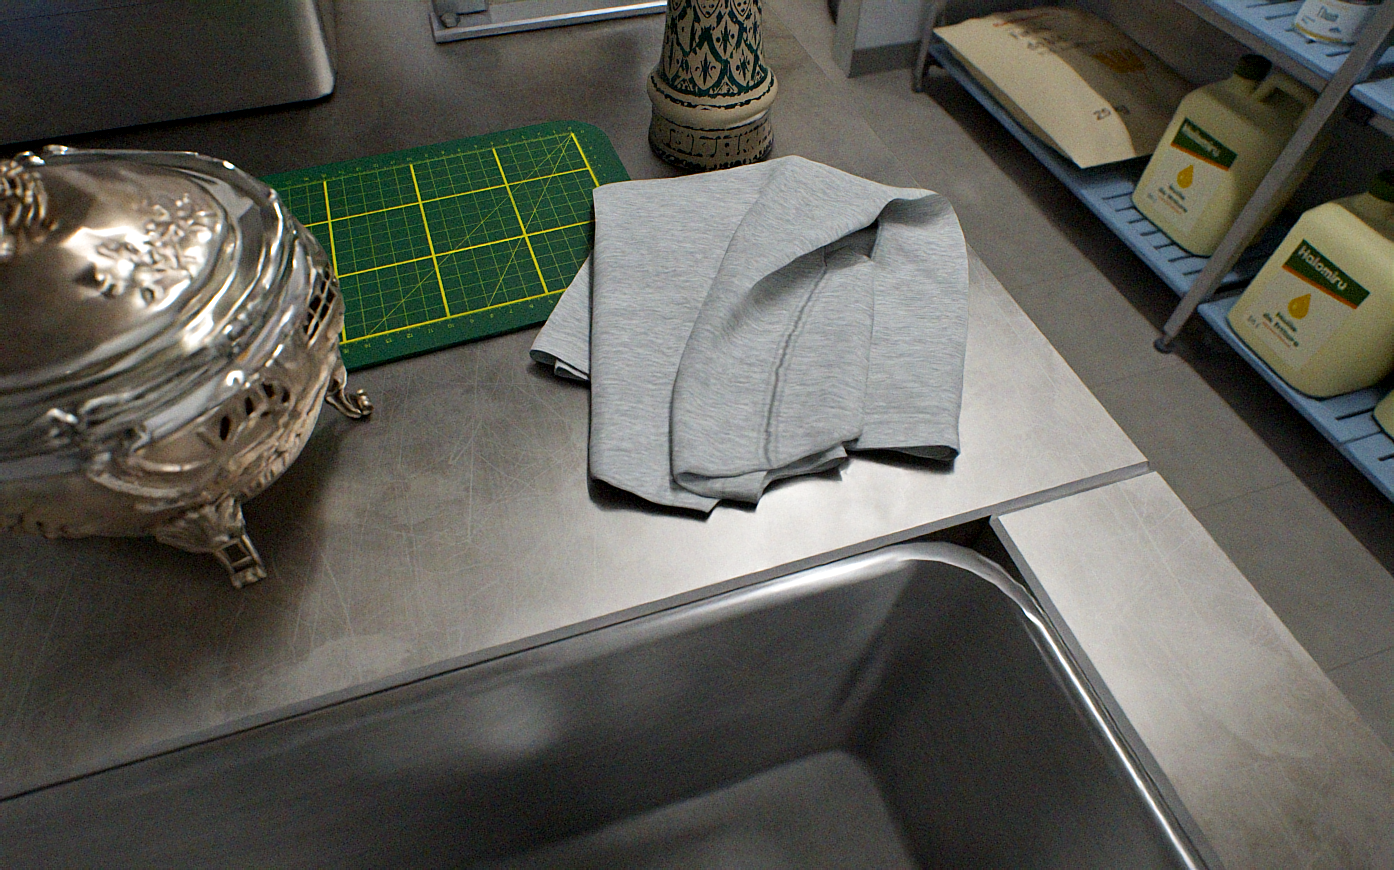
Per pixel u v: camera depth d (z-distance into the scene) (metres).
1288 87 1.357
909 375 0.349
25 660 0.274
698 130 0.442
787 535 0.307
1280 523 1.324
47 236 0.217
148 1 0.427
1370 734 0.260
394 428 0.340
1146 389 1.512
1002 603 0.295
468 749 0.308
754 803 0.477
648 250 0.378
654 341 0.356
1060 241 1.794
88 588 0.292
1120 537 0.307
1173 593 0.292
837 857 0.458
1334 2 1.158
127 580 0.294
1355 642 1.192
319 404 0.292
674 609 0.289
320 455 0.331
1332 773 0.252
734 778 0.482
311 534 0.307
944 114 2.135
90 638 0.280
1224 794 0.248
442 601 0.289
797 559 0.300
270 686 0.269
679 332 0.363
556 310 0.373
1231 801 0.247
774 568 0.299
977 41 1.897
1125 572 0.297
